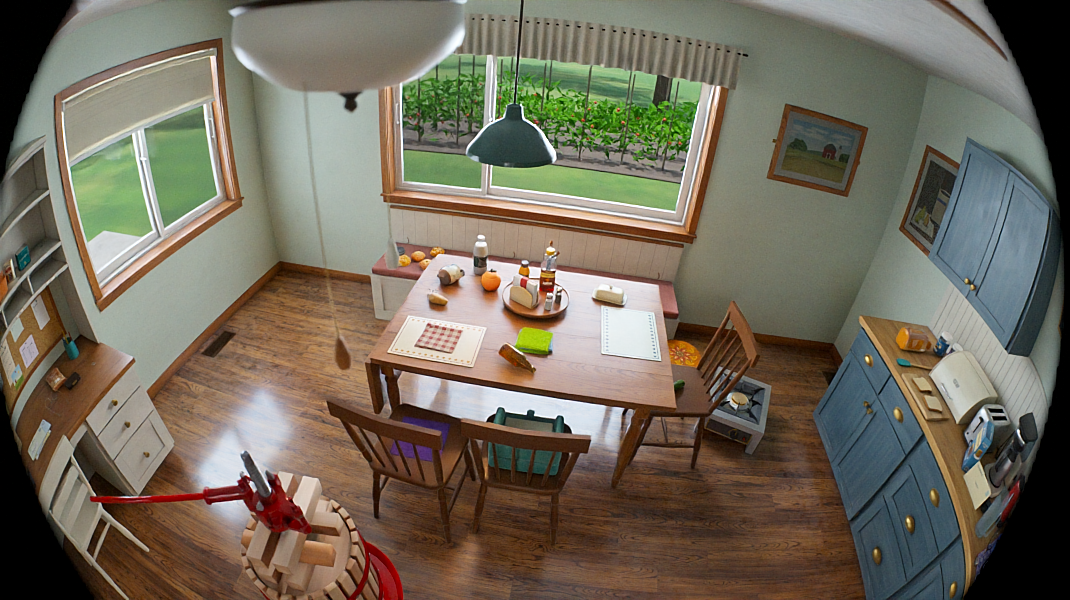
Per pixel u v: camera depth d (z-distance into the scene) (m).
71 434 1.257
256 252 3.515
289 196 3.507
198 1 2.166
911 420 1.688
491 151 1.759
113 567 1.338
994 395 1.414
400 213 3.417
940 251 1.896
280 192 3.499
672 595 1.802
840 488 2.155
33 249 1.327
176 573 1.513
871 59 2.283
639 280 3.328
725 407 2.677
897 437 1.771
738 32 2.417
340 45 0.273
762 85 2.557
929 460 1.470
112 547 1.444
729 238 3.139
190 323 2.799
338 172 3.333
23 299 1.185
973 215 1.605
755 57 2.475
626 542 2.054
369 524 2.020
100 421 1.505
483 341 2.136
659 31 2.510
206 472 2.073
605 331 2.265
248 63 0.295
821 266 3.116
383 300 3.346
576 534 2.086
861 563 1.711
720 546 2.022
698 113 2.854
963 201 1.690
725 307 3.435
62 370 1.517
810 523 2.099
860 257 3.014
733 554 1.977
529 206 3.318
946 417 1.545
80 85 1.430
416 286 2.482
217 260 3.032
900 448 1.720
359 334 3.254
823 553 1.921
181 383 2.585
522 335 2.160
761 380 3.138
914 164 2.484
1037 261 1.047
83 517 1.168
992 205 1.436
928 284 2.291
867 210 2.820
